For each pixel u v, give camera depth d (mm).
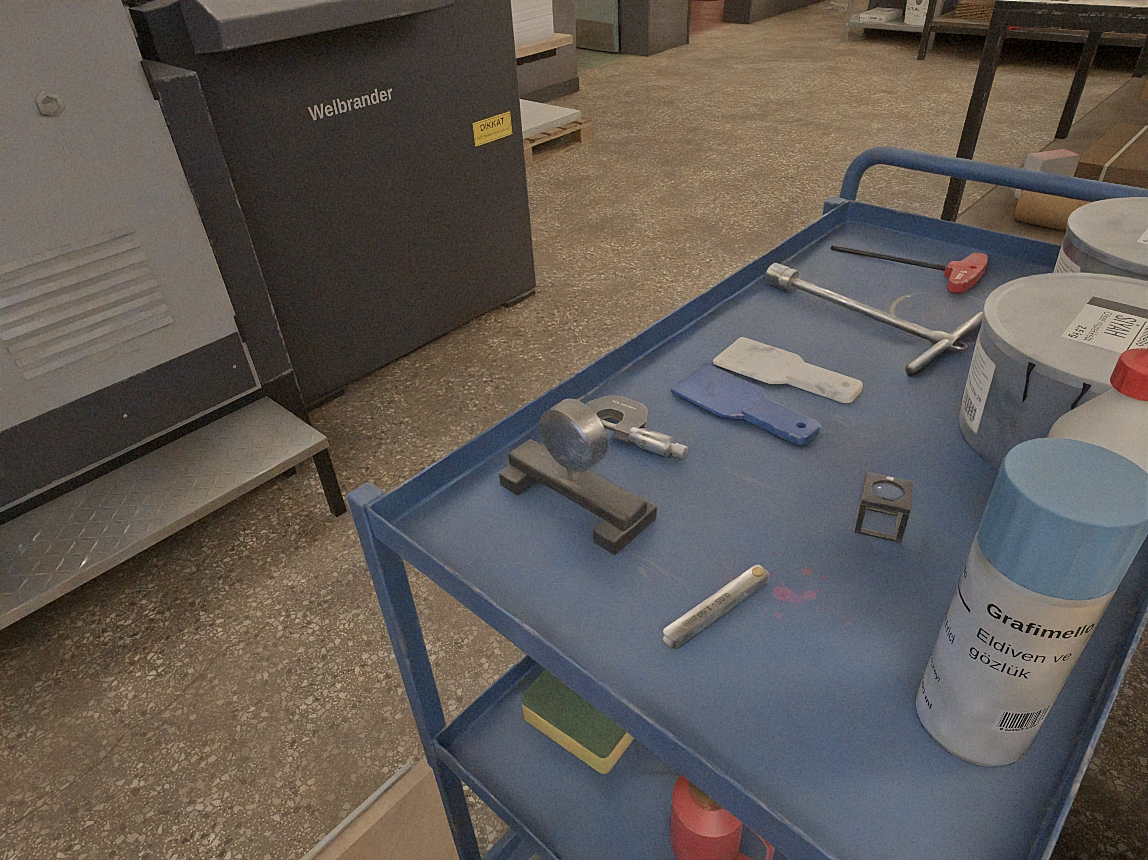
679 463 701
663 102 4902
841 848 428
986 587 397
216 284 1750
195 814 1335
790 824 410
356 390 2386
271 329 1916
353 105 2045
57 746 1454
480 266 2605
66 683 1567
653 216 3395
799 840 409
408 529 650
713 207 3443
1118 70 4898
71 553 1527
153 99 1518
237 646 1618
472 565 613
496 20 2278
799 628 548
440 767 877
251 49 1805
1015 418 635
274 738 1442
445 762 842
